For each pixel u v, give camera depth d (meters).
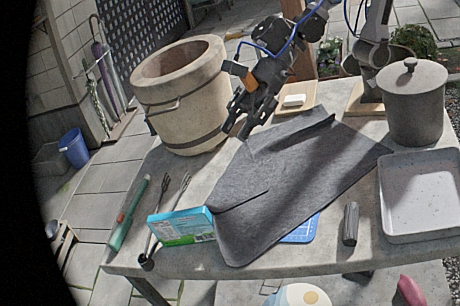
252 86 0.674
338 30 3.277
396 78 0.782
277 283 0.974
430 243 0.617
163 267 0.512
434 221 0.654
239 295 0.915
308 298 0.938
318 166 0.771
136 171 1.661
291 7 1.695
